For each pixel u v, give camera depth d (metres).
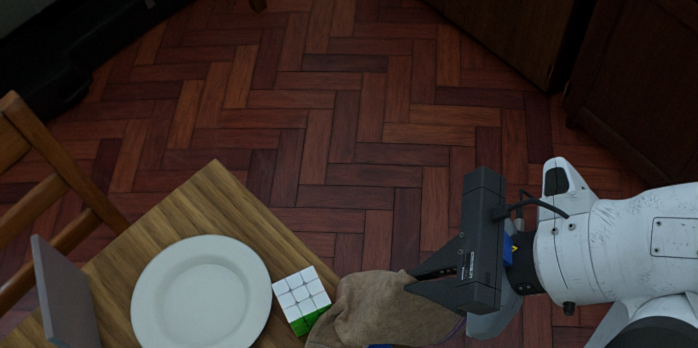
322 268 0.756
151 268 0.735
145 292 0.726
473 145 1.683
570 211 0.465
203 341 0.719
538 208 0.490
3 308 0.873
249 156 1.666
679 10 1.087
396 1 1.861
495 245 0.476
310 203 1.620
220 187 0.791
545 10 1.419
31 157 1.671
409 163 1.662
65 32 1.641
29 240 1.583
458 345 1.502
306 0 1.862
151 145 1.679
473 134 1.695
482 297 0.458
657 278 0.428
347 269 1.561
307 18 1.835
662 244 0.412
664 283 0.429
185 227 0.772
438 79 1.757
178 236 0.768
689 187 0.414
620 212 0.441
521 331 1.515
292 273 0.753
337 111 1.716
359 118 1.708
